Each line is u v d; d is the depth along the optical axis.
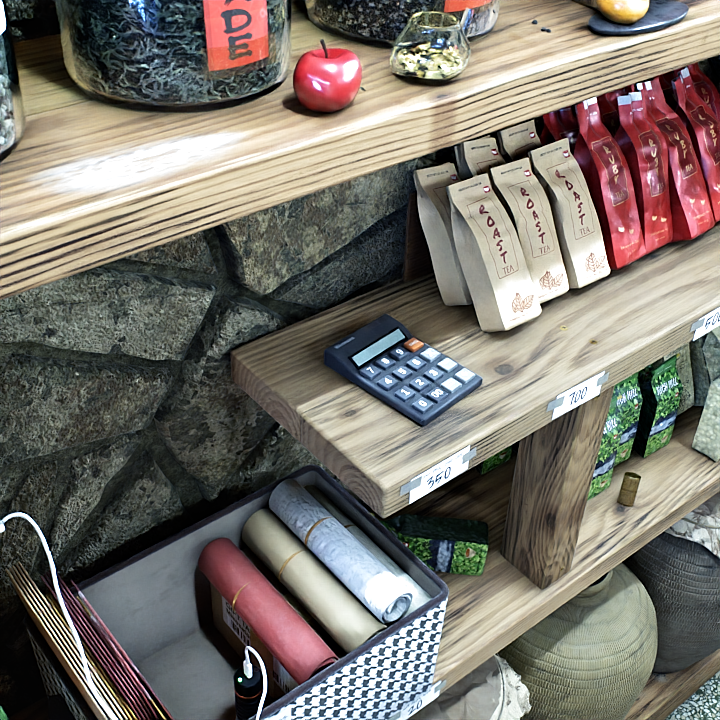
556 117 1.300
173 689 1.248
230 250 1.109
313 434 1.061
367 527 1.257
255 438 1.283
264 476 1.332
